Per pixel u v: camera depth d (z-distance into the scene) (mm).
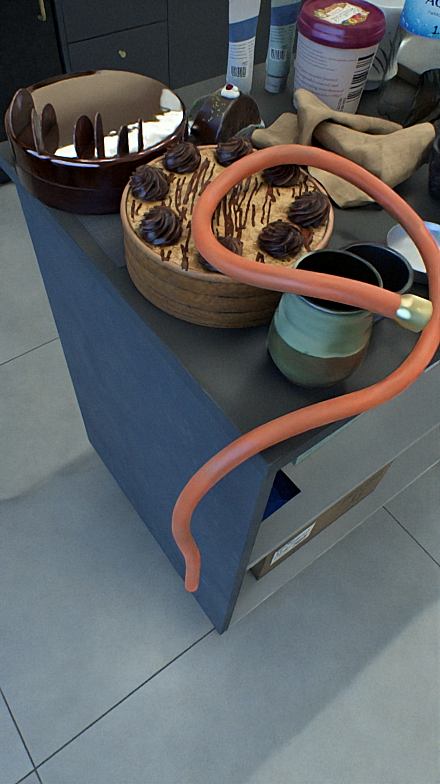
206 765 965
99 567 1162
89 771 953
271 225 479
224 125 649
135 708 1012
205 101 695
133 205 500
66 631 1085
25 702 1011
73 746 974
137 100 616
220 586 816
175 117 597
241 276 398
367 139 624
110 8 1707
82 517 1227
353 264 421
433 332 473
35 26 1615
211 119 649
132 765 961
